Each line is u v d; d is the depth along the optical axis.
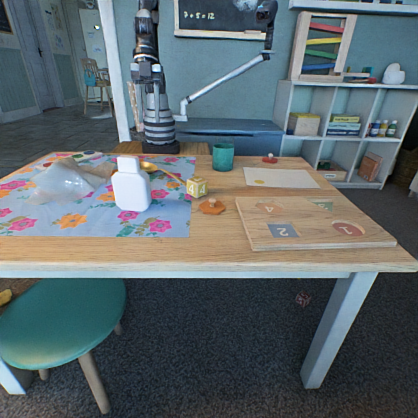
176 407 0.654
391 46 1.787
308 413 0.652
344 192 1.903
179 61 1.791
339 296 0.531
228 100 1.934
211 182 0.695
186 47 1.749
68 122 3.886
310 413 0.653
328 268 0.416
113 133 3.343
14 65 3.882
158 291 0.994
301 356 0.784
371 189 1.971
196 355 0.775
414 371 0.756
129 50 1.747
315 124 1.740
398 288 1.052
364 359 0.783
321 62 1.824
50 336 0.517
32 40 4.534
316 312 0.932
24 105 4.111
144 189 0.505
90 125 3.745
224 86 1.883
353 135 1.781
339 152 2.042
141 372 0.726
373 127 1.786
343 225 0.509
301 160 0.901
